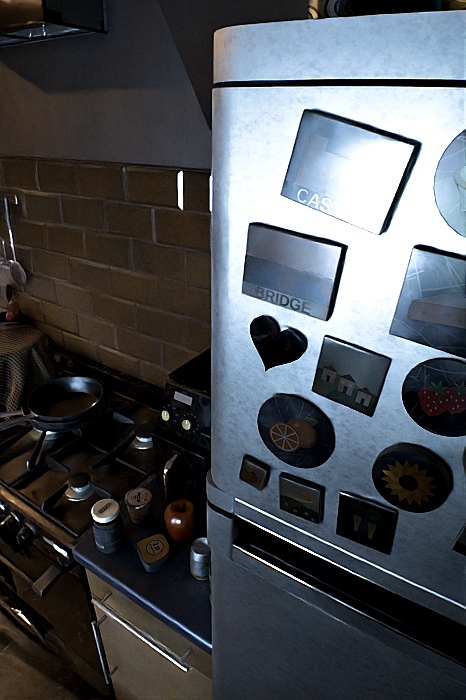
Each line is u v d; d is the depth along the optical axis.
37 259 1.687
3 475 1.245
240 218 0.365
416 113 0.269
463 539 0.358
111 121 1.259
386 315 0.329
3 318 1.844
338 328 0.355
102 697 1.279
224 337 0.424
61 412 1.438
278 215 0.346
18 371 1.461
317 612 0.505
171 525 1.002
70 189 1.444
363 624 0.470
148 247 1.355
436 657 0.431
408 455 0.351
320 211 0.316
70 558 1.076
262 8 0.774
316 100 0.298
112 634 1.148
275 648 0.582
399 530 0.397
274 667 0.602
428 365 0.322
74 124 1.339
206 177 1.153
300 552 0.551
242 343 0.414
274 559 0.523
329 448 0.400
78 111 1.311
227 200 0.366
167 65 1.097
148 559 0.956
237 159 0.347
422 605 0.416
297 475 0.439
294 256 0.343
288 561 0.557
